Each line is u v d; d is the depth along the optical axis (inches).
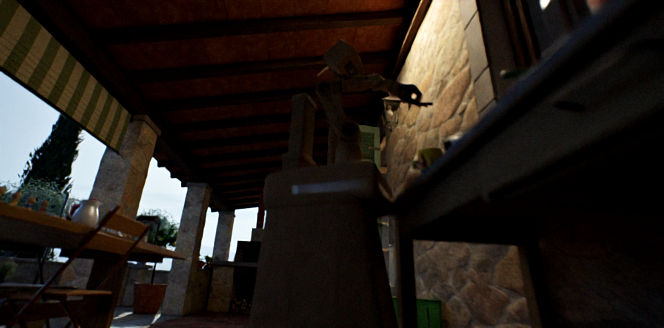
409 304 42.82
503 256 56.18
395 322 37.35
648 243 32.85
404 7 112.43
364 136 151.78
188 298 201.36
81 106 104.44
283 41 120.54
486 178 24.21
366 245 35.92
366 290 33.62
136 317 173.64
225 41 116.54
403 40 118.64
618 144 15.26
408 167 114.00
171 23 105.69
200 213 215.43
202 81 136.16
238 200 307.98
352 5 108.73
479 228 48.16
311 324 33.77
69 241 67.60
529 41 62.84
